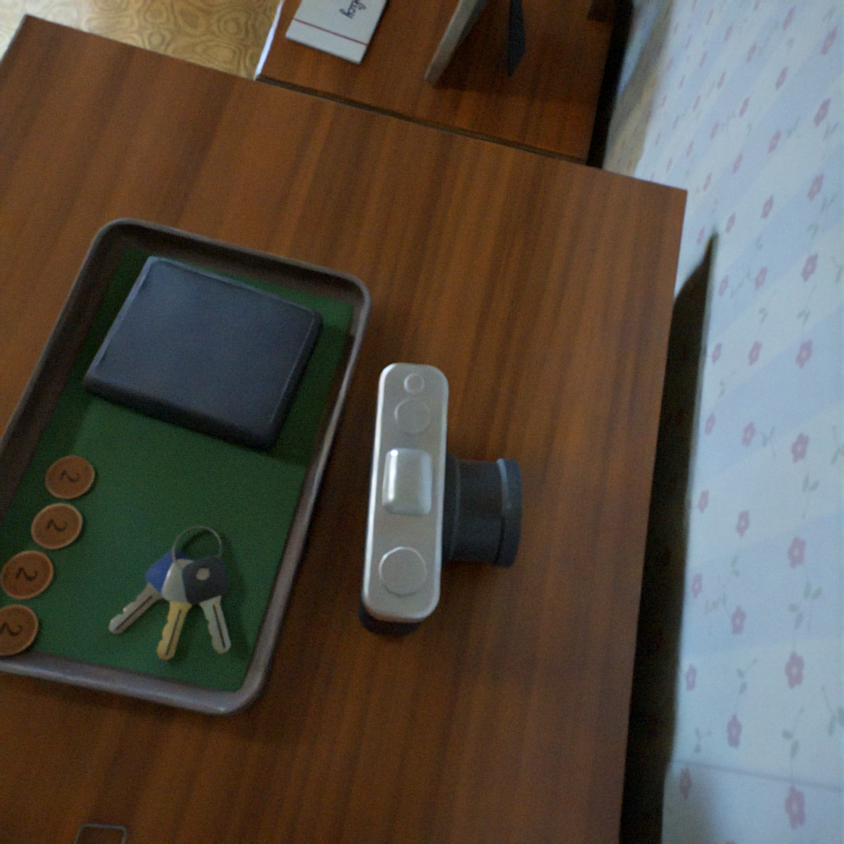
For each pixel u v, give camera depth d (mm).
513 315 504
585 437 478
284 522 435
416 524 364
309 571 432
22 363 458
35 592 408
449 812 397
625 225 538
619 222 538
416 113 1084
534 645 430
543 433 476
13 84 526
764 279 454
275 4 2170
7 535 418
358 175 530
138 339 447
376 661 419
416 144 544
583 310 510
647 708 472
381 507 365
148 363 442
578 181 547
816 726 308
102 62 540
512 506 389
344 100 1084
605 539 456
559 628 435
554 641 432
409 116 1086
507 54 1137
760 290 455
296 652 416
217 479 440
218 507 434
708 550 437
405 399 386
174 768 392
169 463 440
